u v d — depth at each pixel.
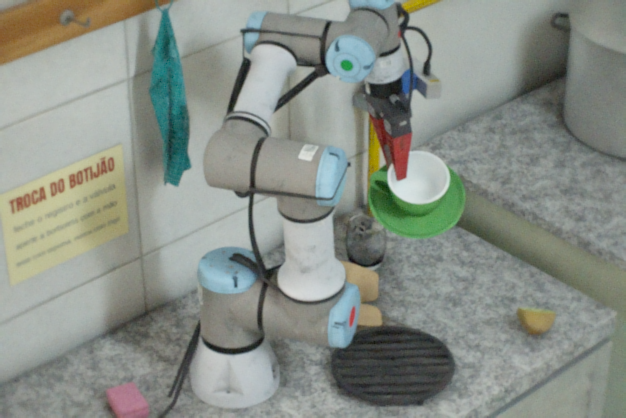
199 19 2.148
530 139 2.604
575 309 2.312
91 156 2.106
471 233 2.593
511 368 2.188
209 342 2.090
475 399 2.128
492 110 2.695
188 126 2.124
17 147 2.008
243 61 2.052
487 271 2.402
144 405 2.079
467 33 2.609
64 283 2.168
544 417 2.273
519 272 2.399
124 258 2.234
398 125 2.123
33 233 2.087
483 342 2.242
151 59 2.115
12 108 1.976
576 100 2.574
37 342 2.176
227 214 2.353
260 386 2.110
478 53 2.654
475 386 2.153
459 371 2.183
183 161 2.143
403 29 2.101
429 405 2.117
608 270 2.376
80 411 2.103
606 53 2.468
